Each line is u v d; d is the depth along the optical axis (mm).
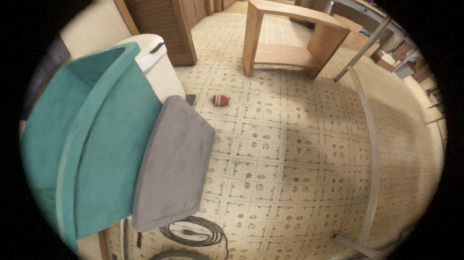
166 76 484
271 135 687
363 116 755
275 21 1265
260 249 476
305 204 562
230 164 633
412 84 1103
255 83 808
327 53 600
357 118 745
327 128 710
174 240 479
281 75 844
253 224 530
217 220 535
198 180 549
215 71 842
